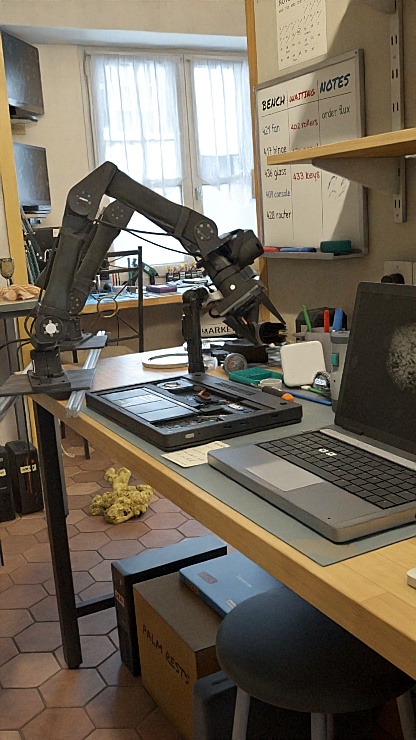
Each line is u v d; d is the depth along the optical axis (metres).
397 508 0.777
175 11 3.900
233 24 4.066
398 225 1.530
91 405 1.352
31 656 1.987
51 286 1.468
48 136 4.031
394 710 1.672
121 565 1.853
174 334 4.572
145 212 1.483
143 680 1.814
